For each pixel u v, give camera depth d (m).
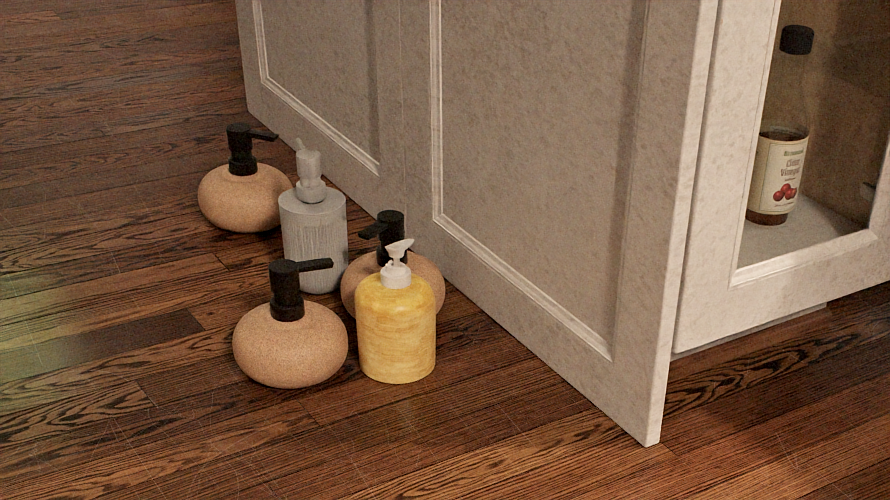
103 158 1.684
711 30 0.970
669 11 0.983
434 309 1.265
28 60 1.955
